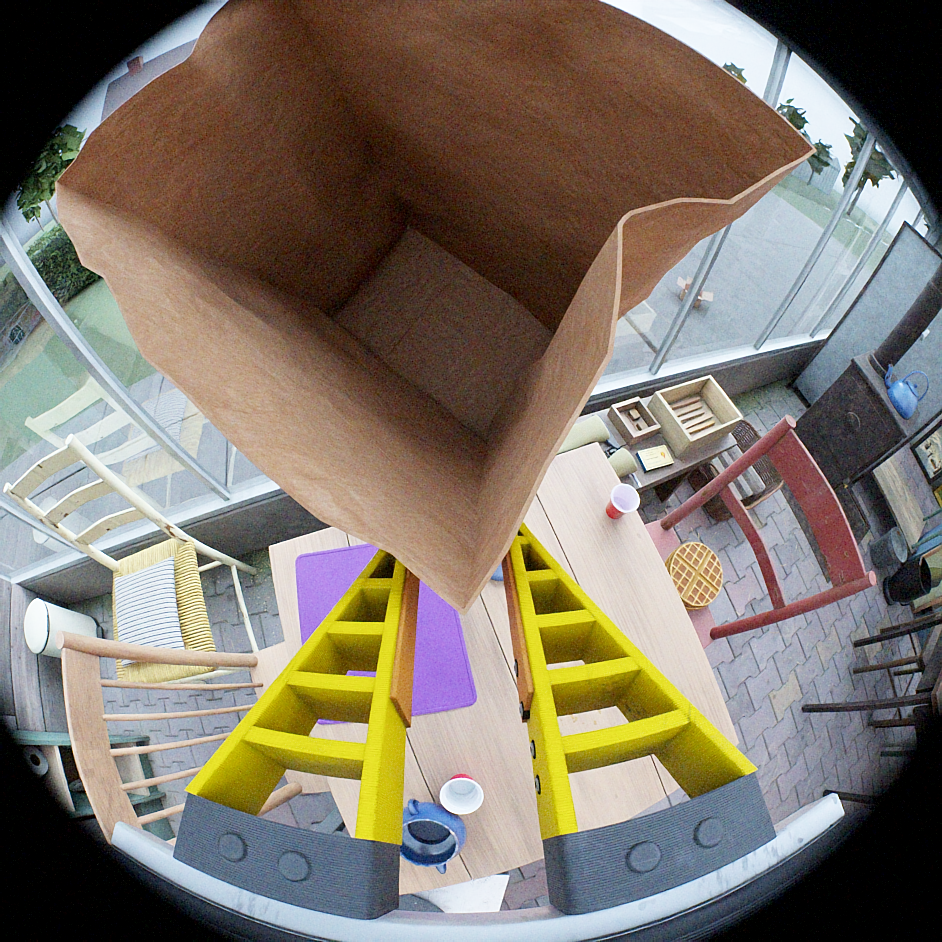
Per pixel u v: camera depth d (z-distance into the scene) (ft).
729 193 0.284
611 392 4.120
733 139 0.210
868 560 4.029
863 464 3.349
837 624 3.560
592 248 0.616
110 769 0.701
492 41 0.255
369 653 0.210
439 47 0.298
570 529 1.948
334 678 0.169
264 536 4.034
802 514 4.541
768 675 3.375
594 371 0.208
